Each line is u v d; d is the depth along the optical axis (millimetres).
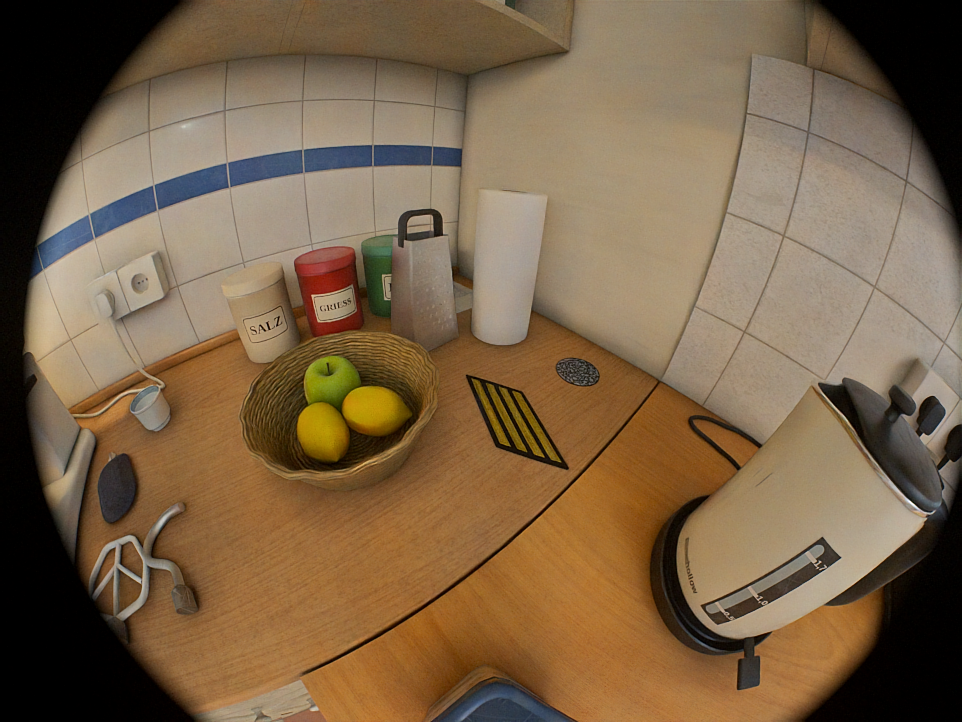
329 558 193
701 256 346
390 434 301
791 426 122
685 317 398
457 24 258
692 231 342
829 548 68
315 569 181
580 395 416
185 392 307
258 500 218
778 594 88
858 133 97
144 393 230
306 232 475
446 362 455
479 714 61
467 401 387
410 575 197
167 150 193
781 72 134
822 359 238
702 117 254
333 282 421
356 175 485
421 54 363
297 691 174
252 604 132
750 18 113
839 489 75
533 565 216
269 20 134
